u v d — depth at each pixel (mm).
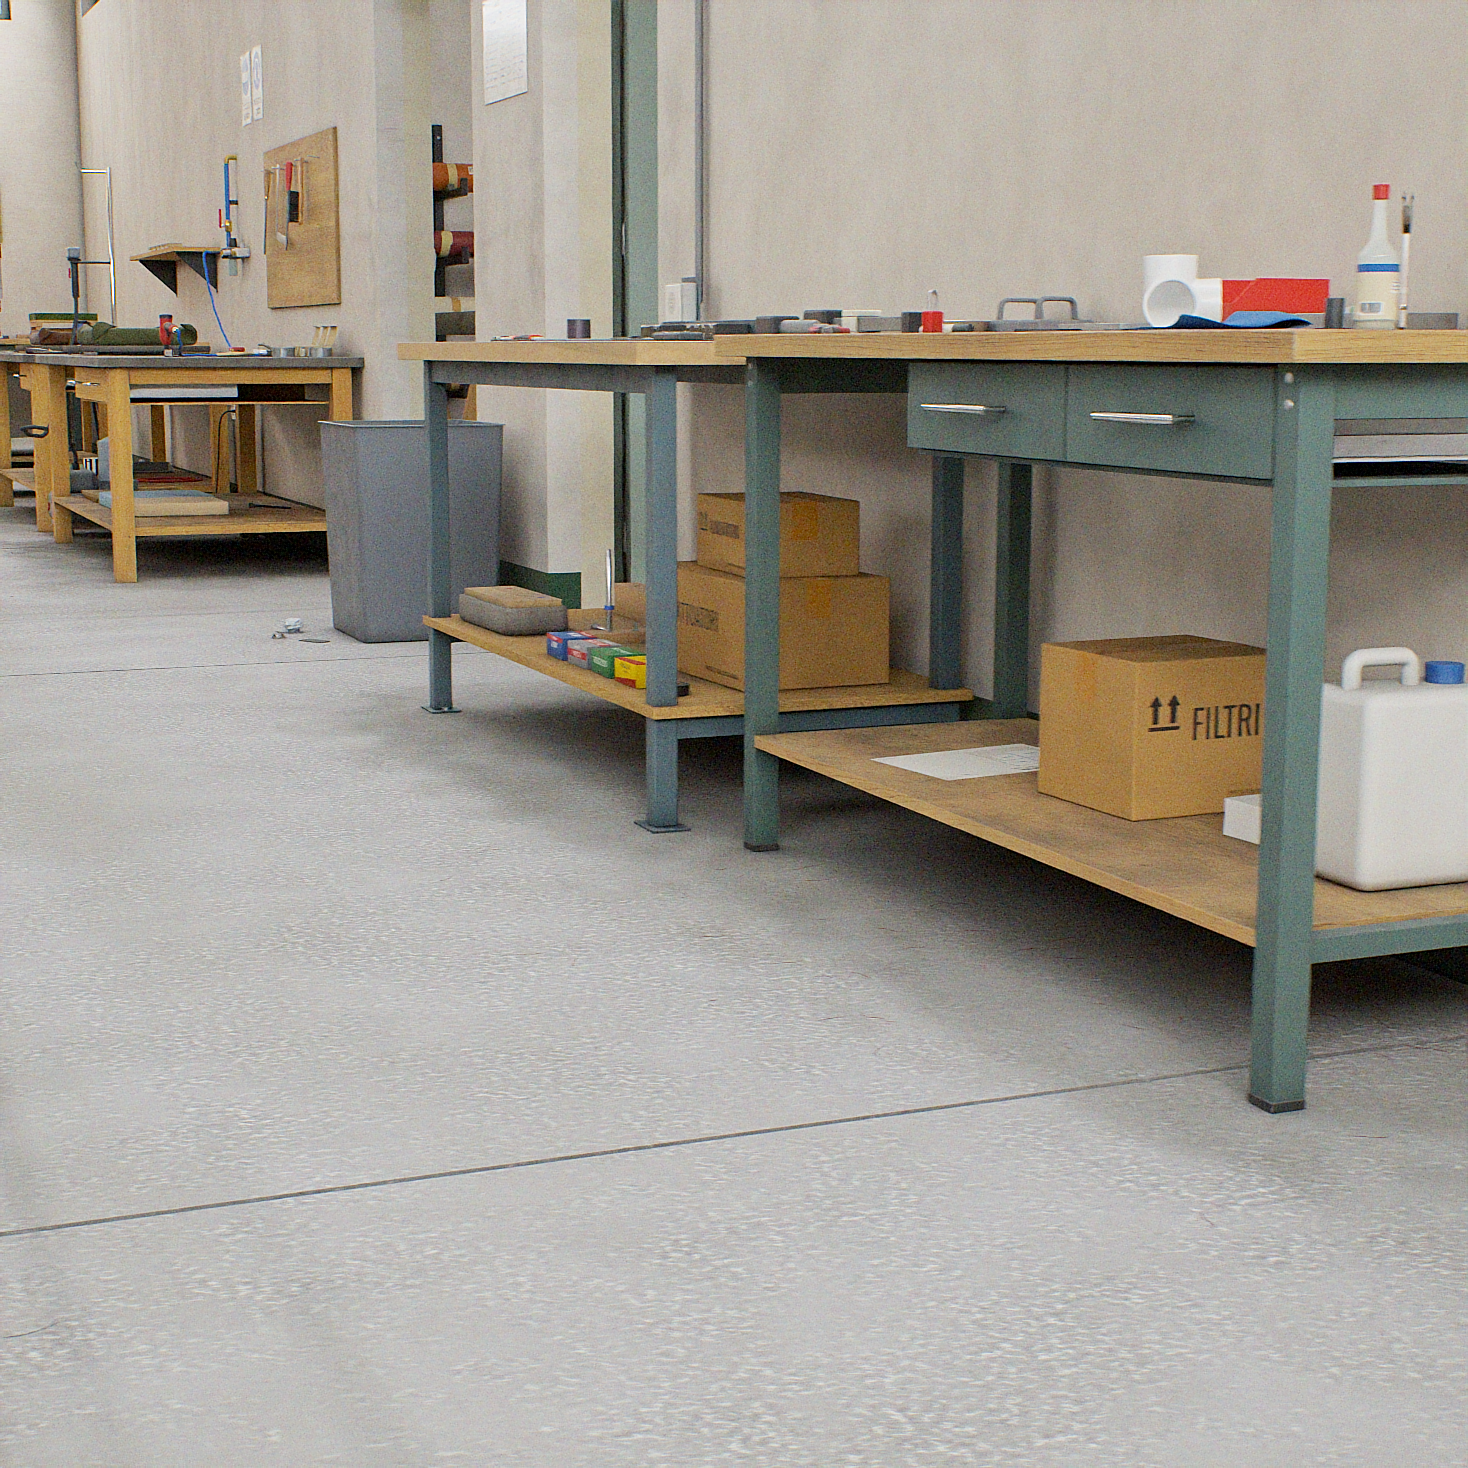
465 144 13070
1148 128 3716
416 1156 2461
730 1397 1898
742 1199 2339
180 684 5888
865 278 4690
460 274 13171
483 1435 1831
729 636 4298
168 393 8445
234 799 4397
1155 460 2739
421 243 8335
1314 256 3343
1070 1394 1905
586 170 6571
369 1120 2575
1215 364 2986
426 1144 2498
